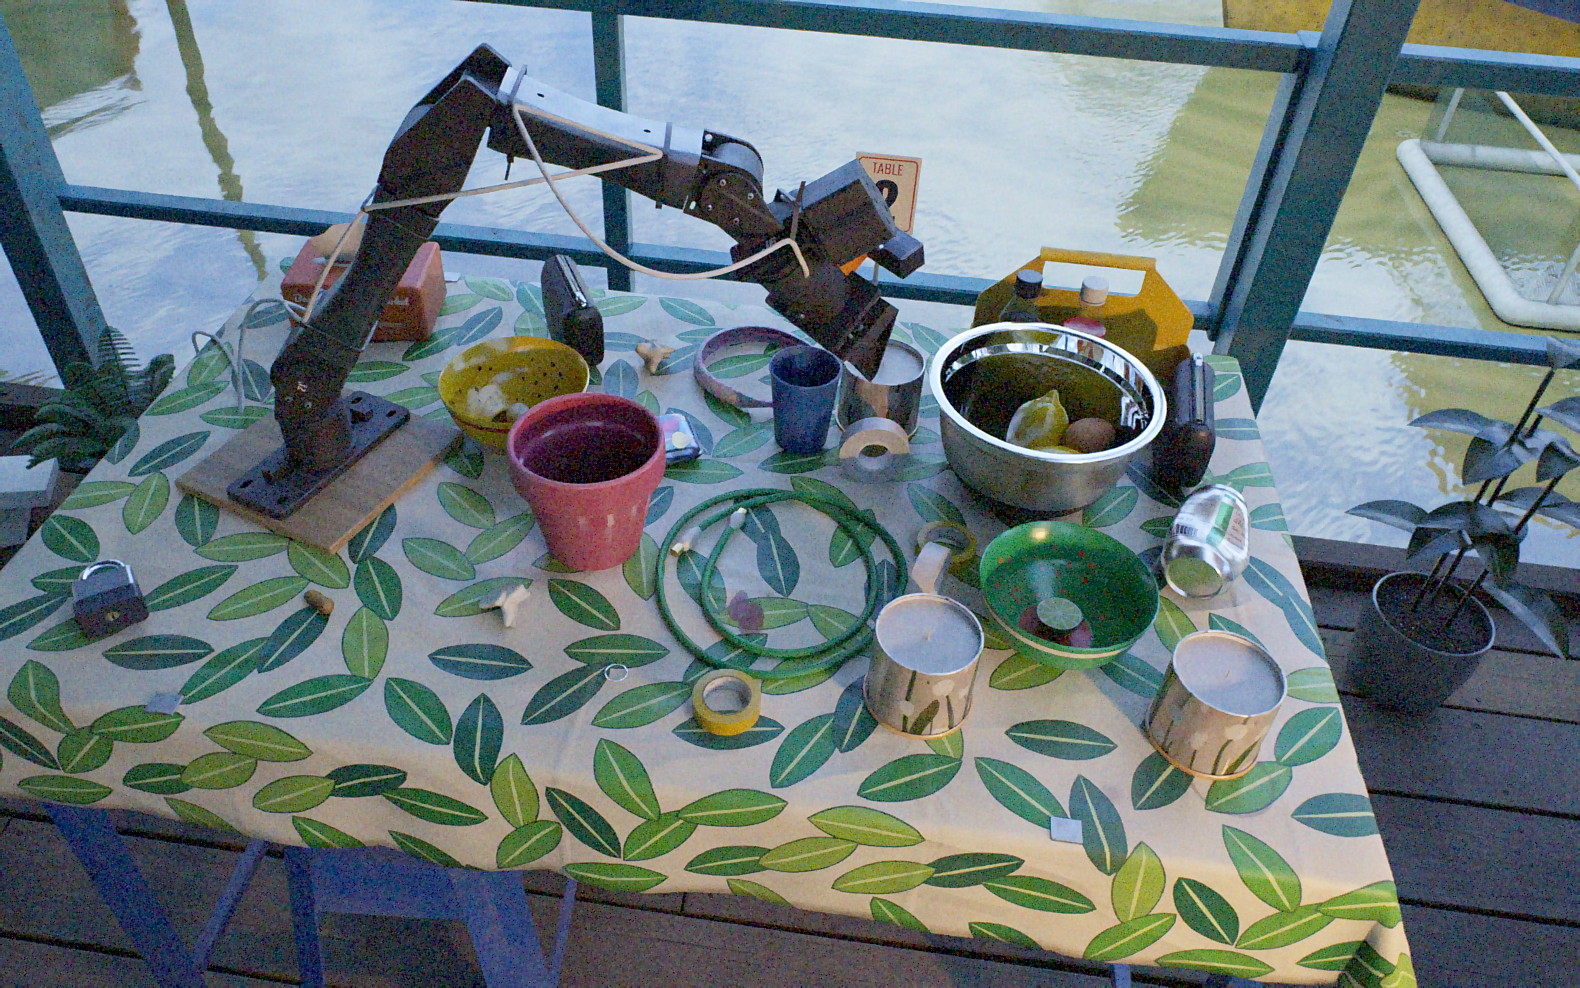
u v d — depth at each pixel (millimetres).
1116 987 1412
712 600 1070
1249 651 952
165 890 1621
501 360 1267
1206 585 1075
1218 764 931
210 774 978
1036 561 1081
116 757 987
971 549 1112
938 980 1565
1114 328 1326
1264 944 920
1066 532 1069
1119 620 1039
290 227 1989
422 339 1360
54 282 2016
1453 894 1694
